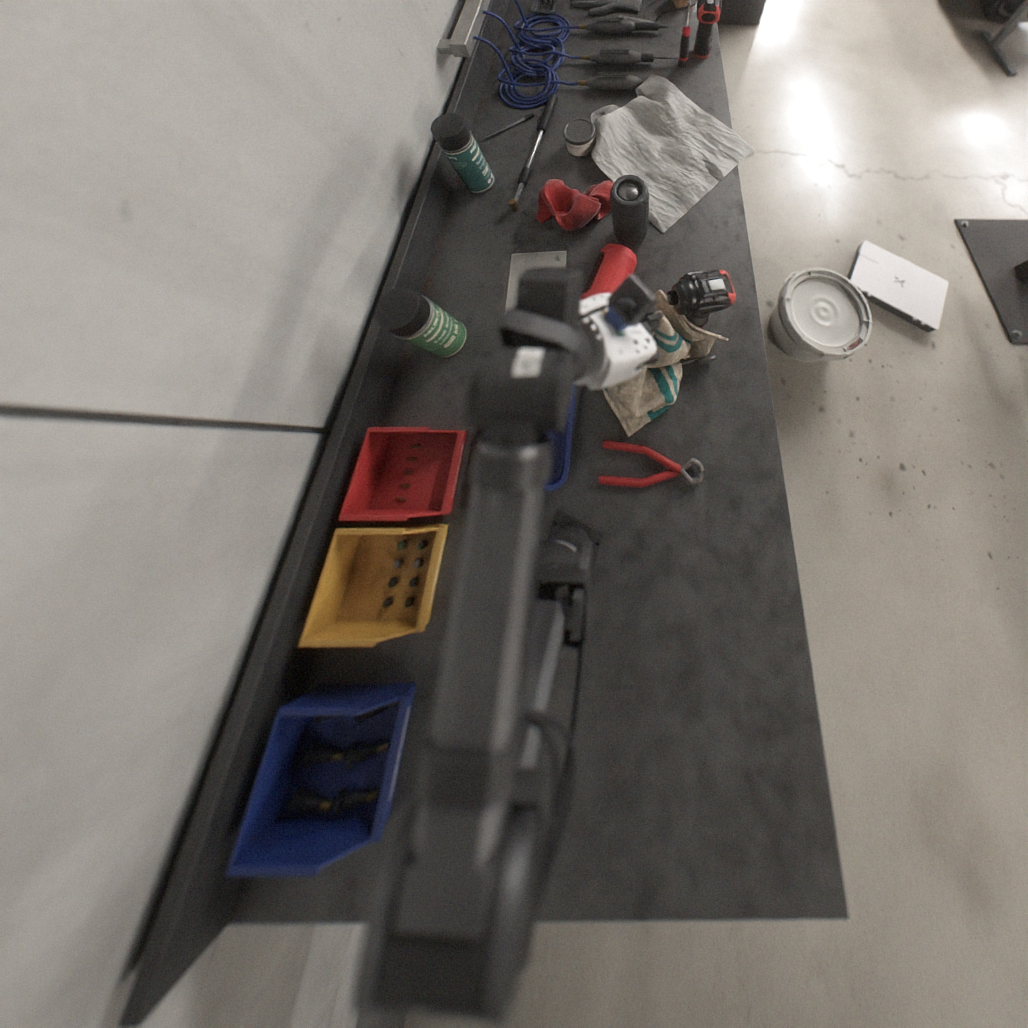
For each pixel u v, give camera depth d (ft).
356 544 2.039
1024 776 3.496
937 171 6.944
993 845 3.306
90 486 1.206
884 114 7.641
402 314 2.016
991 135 7.394
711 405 2.423
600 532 2.089
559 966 3.000
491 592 0.915
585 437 2.328
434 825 0.790
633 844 1.596
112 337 1.254
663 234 3.028
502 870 0.805
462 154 2.794
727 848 1.594
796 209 6.505
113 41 1.250
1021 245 6.169
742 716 1.775
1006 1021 2.908
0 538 1.037
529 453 0.999
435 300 2.741
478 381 1.046
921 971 3.007
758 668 1.853
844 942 3.066
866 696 3.730
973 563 4.234
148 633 1.352
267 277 1.772
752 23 9.004
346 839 1.522
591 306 1.639
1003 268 5.965
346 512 1.968
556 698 1.797
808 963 3.018
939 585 4.140
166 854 1.410
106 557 1.244
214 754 1.567
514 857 0.818
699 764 1.703
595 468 2.249
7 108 1.042
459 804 0.796
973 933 3.093
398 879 0.792
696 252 2.953
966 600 4.083
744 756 1.716
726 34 8.859
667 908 1.521
